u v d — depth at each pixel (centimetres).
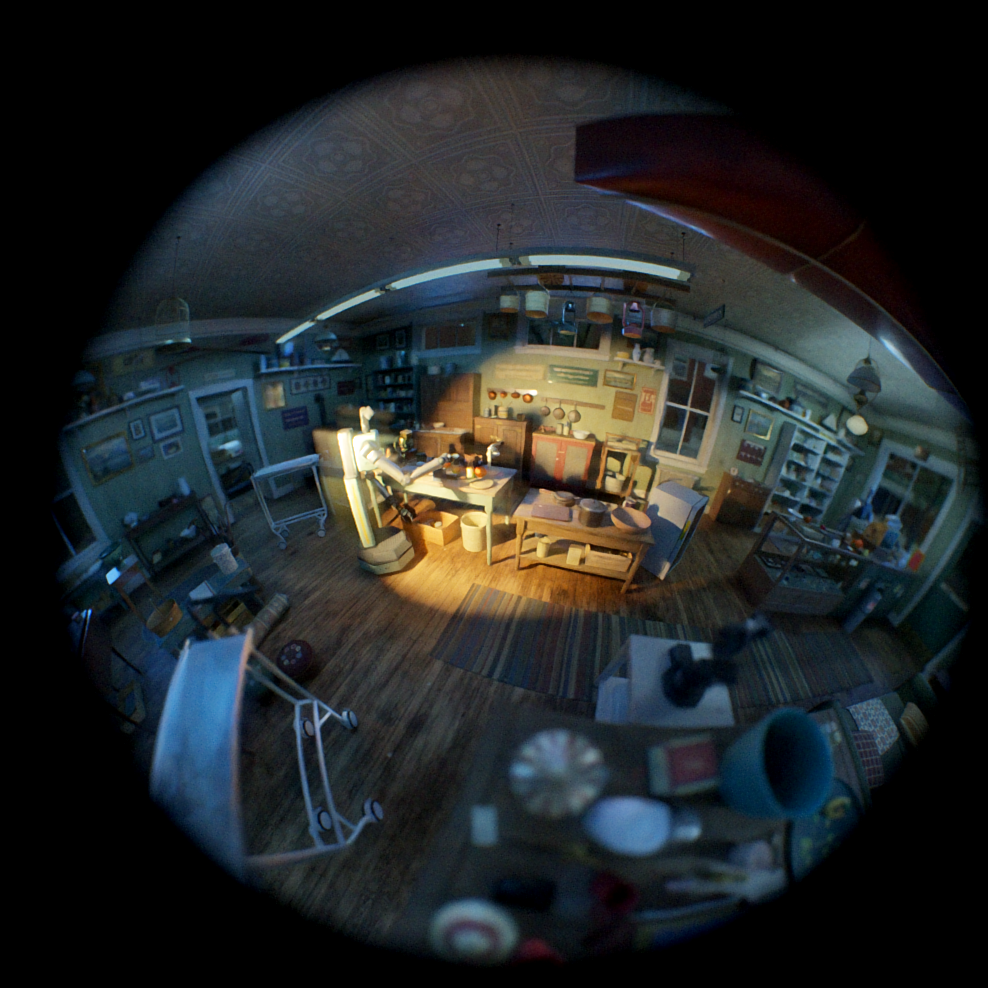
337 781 54.0
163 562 108.3
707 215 29.2
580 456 345.5
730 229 30.4
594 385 326.8
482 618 167.3
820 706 36.7
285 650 96.6
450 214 93.5
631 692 72.0
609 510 202.5
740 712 87.2
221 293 72.4
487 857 19.0
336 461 238.5
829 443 199.3
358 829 31.5
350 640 132.6
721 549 260.4
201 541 170.5
